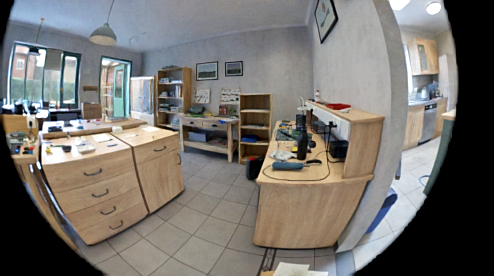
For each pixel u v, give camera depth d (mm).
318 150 902
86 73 2437
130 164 823
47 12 877
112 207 545
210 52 3199
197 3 1921
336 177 510
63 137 641
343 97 1012
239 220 926
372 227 289
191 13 2202
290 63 2537
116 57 3315
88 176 483
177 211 998
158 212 923
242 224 870
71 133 707
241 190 1436
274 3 1898
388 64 395
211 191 1414
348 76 902
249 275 312
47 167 235
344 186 462
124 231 532
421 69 1035
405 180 500
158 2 1766
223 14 2288
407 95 327
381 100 461
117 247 328
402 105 340
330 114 814
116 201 599
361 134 471
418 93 1217
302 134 825
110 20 1946
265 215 605
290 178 613
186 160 2251
